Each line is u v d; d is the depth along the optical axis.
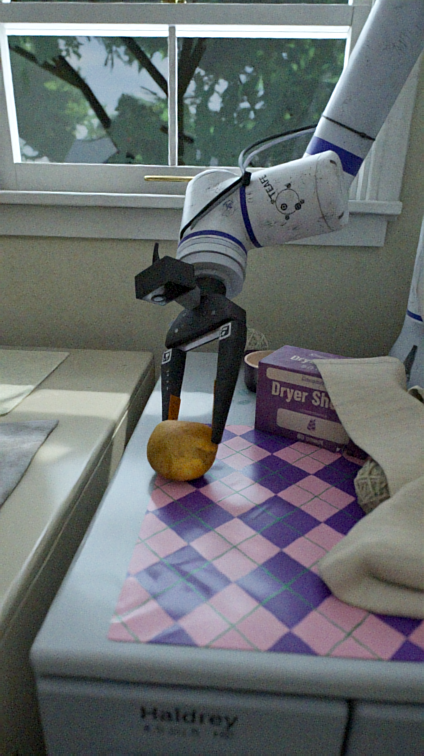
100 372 0.871
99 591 0.390
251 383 0.778
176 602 0.380
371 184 0.908
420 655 0.342
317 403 0.600
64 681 0.346
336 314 1.014
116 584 0.397
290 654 0.341
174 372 0.626
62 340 1.075
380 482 0.453
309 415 0.612
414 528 0.404
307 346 1.044
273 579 0.406
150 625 0.360
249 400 0.759
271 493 0.522
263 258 0.981
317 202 0.594
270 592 0.392
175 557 0.427
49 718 0.354
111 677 0.340
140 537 0.451
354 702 0.340
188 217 0.657
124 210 0.951
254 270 0.991
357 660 0.338
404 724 0.332
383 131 0.874
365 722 0.334
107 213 0.955
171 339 0.641
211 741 0.352
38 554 0.440
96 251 0.998
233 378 0.546
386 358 0.630
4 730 0.385
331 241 0.947
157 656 0.337
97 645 0.344
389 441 0.493
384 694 0.328
